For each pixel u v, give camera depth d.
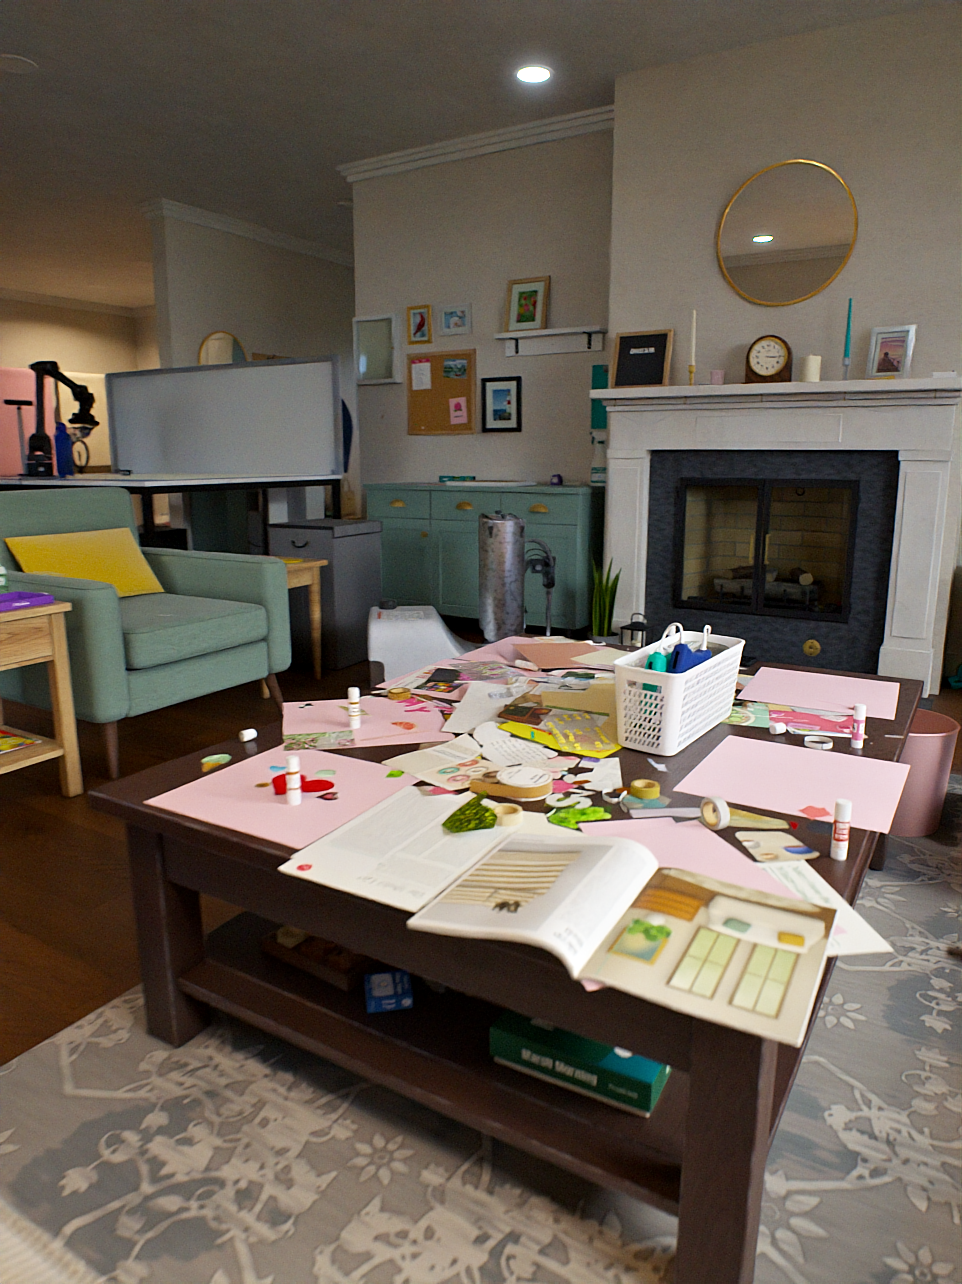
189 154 4.640
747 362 3.513
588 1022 0.945
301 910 1.158
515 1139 1.038
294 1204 1.082
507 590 3.128
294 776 1.239
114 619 2.473
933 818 2.145
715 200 3.566
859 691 1.845
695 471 3.807
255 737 1.551
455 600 4.509
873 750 1.478
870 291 3.329
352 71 3.641
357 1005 1.284
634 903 0.960
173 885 1.327
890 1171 1.126
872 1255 1.003
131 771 2.624
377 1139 1.191
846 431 3.402
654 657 1.456
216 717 3.172
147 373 5.190
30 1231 0.558
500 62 3.561
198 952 1.386
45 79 3.656
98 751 2.801
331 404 4.579
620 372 3.862
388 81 3.745
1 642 2.193
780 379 3.463
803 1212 1.066
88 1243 1.019
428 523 4.501
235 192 5.336
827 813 1.213
